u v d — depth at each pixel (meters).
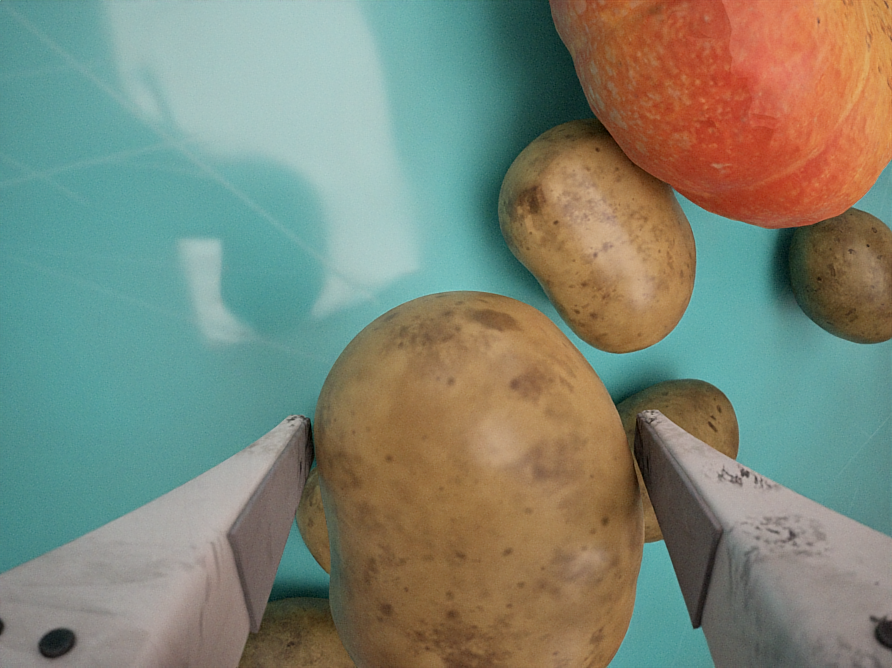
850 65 0.156
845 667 0.055
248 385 0.249
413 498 0.107
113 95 0.194
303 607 0.264
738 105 0.160
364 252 0.251
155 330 0.227
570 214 0.223
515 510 0.107
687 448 0.110
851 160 0.175
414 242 0.258
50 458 0.224
